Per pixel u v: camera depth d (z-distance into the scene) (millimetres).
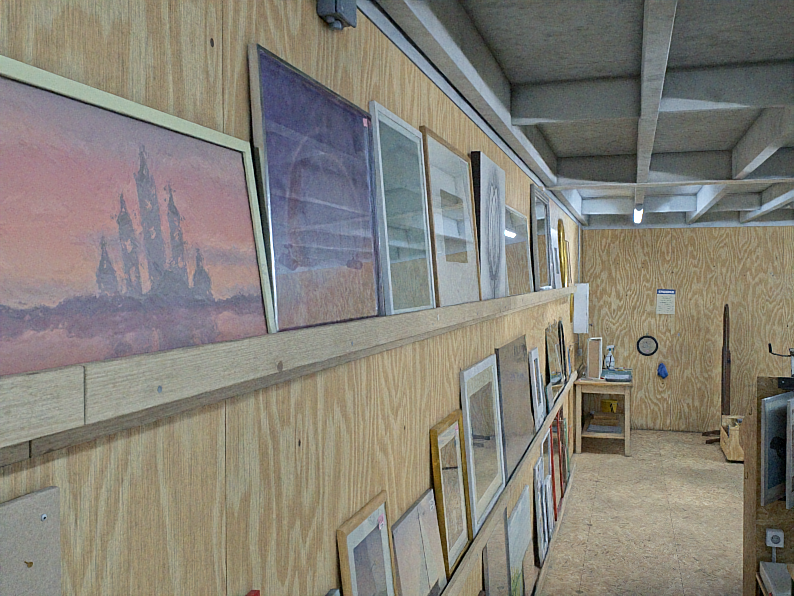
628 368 9358
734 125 4246
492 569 3305
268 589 1293
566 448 6684
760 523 3582
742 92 2998
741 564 5035
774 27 2578
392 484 1967
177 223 980
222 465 1146
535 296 4182
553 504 6134
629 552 5259
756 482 3584
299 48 1405
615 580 4774
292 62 1376
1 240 699
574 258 8304
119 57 911
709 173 5102
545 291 4672
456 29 2284
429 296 2143
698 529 5735
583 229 9628
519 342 4063
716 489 6812
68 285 774
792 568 2932
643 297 9448
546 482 5361
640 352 9450
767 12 2432
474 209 2808
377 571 1778
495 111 2947
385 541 1846
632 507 6286
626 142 4775
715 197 6151
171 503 1018
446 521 2394
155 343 898
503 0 2321
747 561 3840
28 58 774
